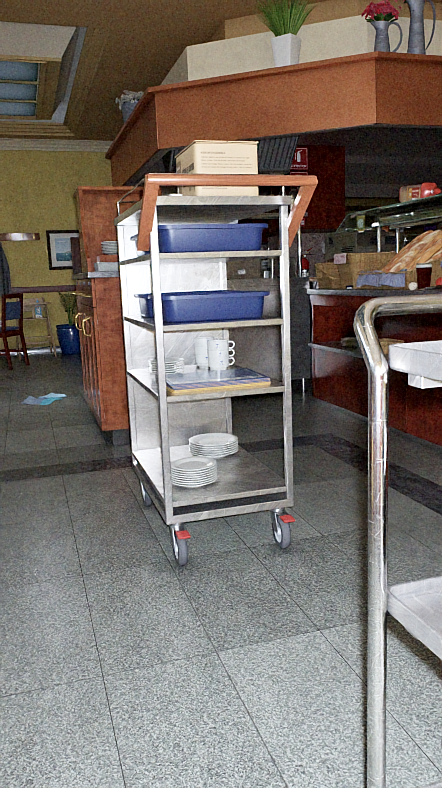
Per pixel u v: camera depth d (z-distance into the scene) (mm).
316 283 5162
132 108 5558
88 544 2457
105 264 3730
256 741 1384
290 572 2164
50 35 5863
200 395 2167
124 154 6010
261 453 3625
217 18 4864
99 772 1314
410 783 1256
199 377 2342
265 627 1831
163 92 4524
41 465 3549
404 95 4090
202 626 1849
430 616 812
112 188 3855
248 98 4319
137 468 2777
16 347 9050
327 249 5751
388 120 4085
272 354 5287
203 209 2188
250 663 1664
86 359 4604
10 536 2564
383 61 4012
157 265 2053
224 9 4705
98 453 3753
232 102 4363
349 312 4985
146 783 1280
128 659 1702
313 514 2677
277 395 5352
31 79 6586
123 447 3867
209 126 4449
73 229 9088
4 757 1365
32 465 3556
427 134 6702
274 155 6195
